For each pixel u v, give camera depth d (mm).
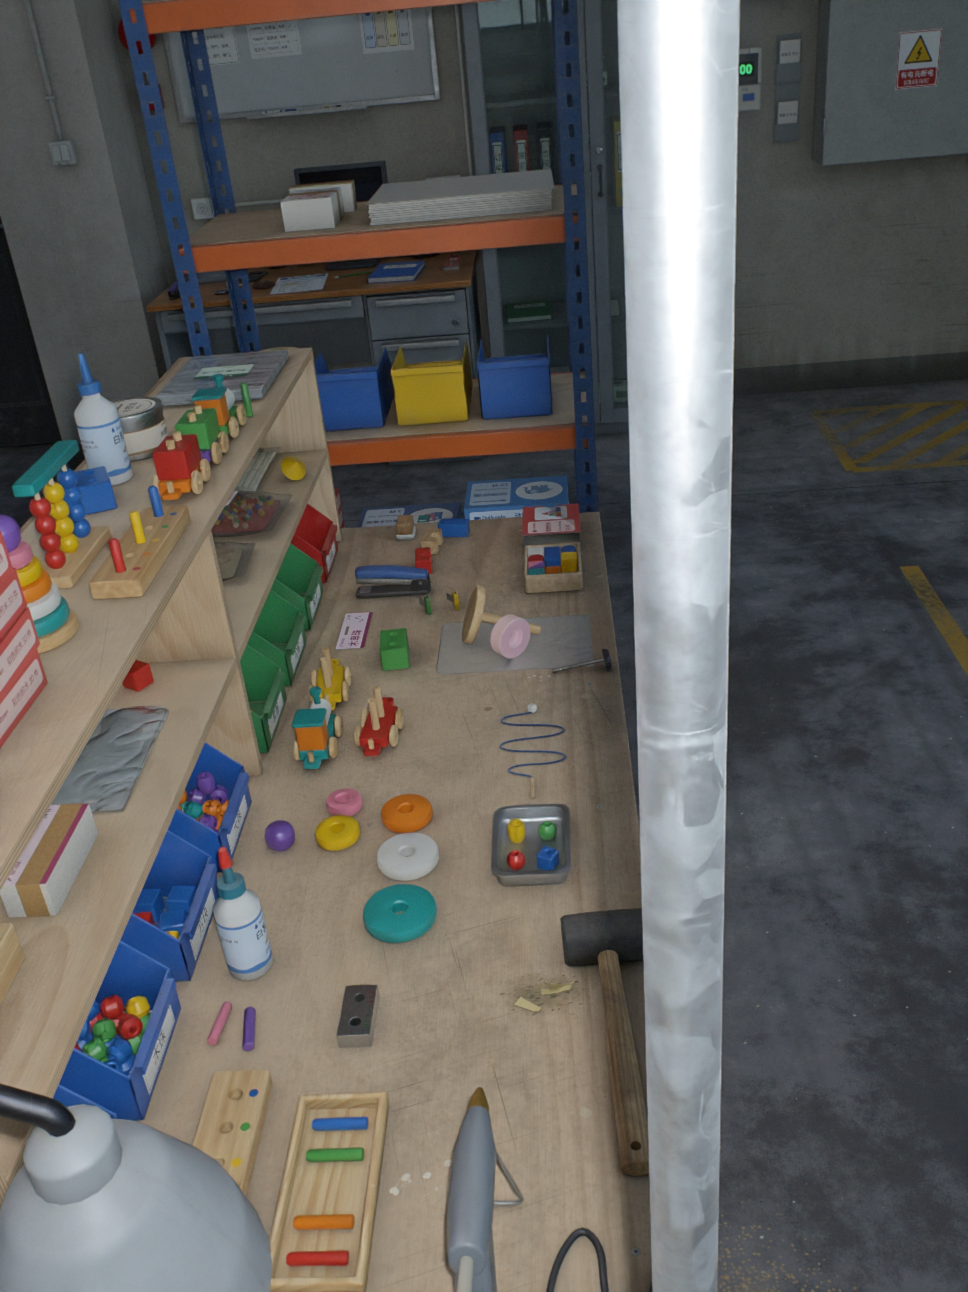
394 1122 1164
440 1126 1155
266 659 1845
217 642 1601
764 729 3063
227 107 4884
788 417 5113
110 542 1336
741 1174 1946
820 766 2903
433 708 1829
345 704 1862
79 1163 612
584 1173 1096
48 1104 615
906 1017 2201
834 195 4982
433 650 1989
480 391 2460
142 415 1727
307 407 2287
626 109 218
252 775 1710
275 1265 1033
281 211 2547
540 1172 1101
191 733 1451
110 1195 624
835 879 2545
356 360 5369
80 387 1611
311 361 2242
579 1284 1004
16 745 1085
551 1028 1251
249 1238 685
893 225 5034
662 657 269
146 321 4950
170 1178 650
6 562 1107
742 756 2967
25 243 4805
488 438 2430
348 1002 1284
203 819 1546
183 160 5003
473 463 4954
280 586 2043
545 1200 1076
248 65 4803
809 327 5258
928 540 3946
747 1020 2228
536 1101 1171
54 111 4534
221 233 2363
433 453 2451
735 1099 2076
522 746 1717
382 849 1509
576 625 2022
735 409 5264
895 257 5098
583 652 1939
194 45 2444
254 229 2371
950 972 2288
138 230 4917
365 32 4729
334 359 5370
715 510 251
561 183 2552
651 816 295
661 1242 378
